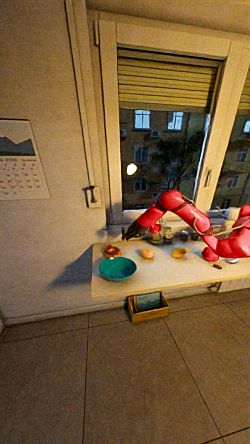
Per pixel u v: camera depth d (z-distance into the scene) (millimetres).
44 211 758
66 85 552
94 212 809
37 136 608
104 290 516
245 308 1193
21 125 579
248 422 638
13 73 514
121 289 519
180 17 573
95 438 607
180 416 658
